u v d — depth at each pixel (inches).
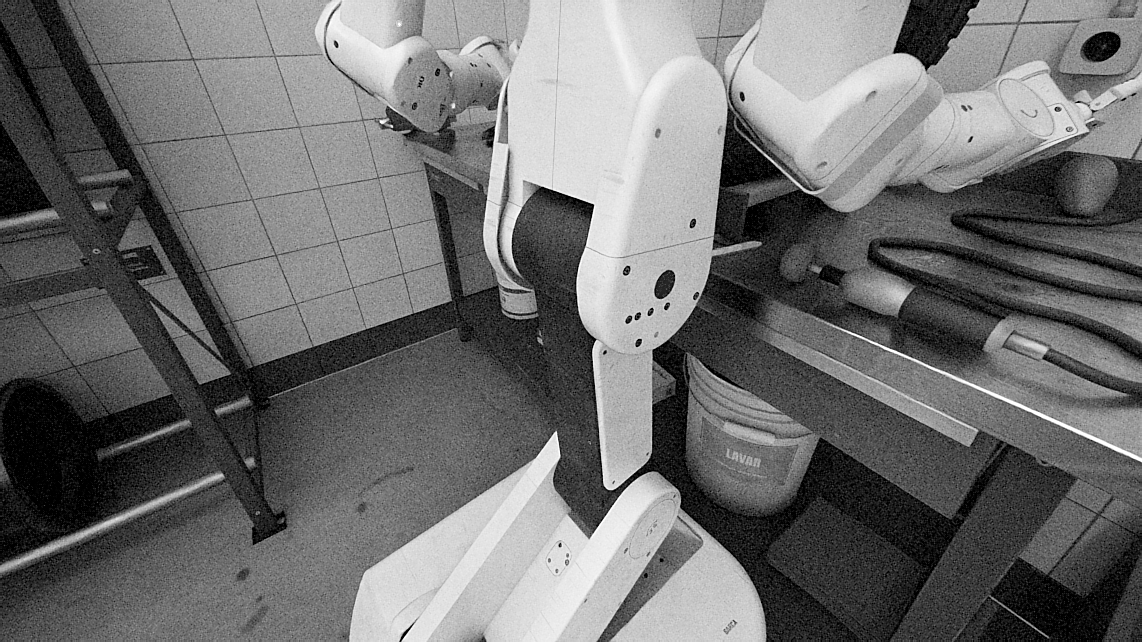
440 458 58.23
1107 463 13.48
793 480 38.67
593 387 20.44
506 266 22.36
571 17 14.46
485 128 65.23
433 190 66.33
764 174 27.15
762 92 14.08
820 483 43.45
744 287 22.09
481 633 30.05
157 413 62.89
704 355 28.35
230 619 43.55
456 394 68.53
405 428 63.05
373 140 64.07
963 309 16.89
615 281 14.79
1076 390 15.23
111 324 56.33
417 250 74.06
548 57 15.76
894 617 32.25
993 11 30.62
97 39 46.74
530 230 18.50
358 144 63.22
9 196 33.81
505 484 36.92
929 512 40.71
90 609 44.99
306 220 63.37
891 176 15.30
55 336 53.94
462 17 64.38
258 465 53.52
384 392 69.78
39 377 54.66
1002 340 16.14
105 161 50.48
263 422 65.63
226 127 54.87
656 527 26.17
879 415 20.33
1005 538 18.06
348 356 74.75
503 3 66.81
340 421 64.92
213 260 59.36
